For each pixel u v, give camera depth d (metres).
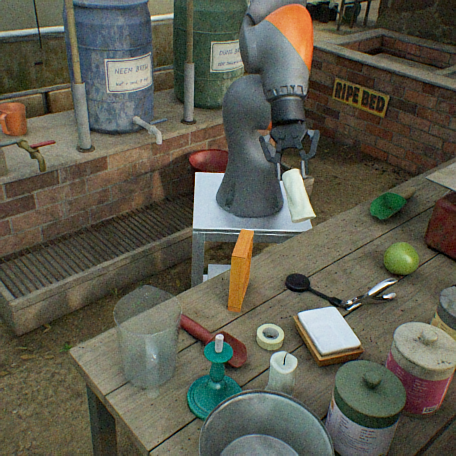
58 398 1.916
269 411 0.895
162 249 2.468
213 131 2.808
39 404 1.896
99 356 1.038
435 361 0.899
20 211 2.266
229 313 1.157
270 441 0.903
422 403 0.938
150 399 0.961
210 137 2.813
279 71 1.142
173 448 0.885
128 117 2.499
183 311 1.155
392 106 3.479
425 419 0.963
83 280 2.228
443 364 0.896
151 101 2.588
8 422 1.834
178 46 2.761
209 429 0.840
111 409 0.957
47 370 2.017
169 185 2.772
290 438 0.894
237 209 1.785
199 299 1.190
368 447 0.845
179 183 2.814
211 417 0.848
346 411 0.830
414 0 4.088
